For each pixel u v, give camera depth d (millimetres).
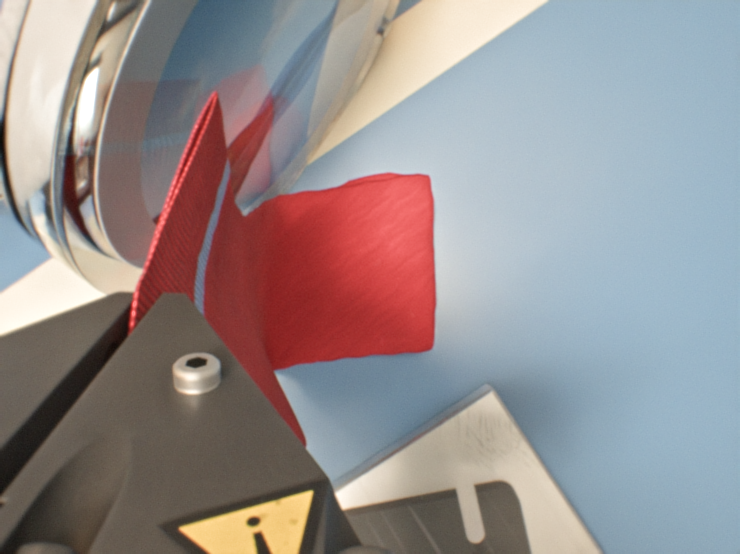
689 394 258
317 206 266
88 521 55
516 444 247
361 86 271
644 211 261
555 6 265
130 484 55
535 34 266
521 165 265
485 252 266
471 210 267
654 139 261
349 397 269
